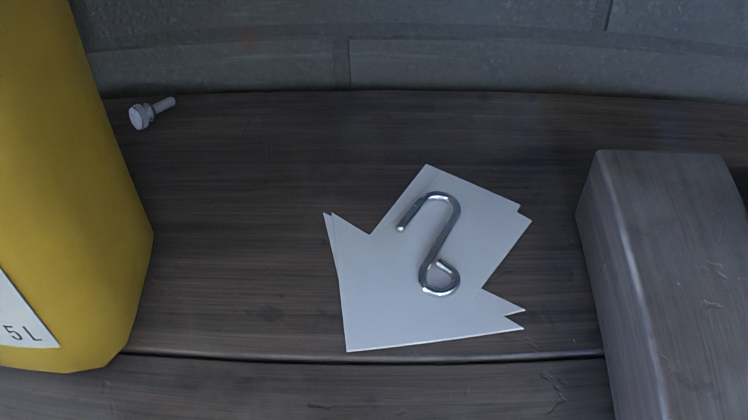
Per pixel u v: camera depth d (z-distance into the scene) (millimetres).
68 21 243
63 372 305
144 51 460
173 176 409
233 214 385
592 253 338
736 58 442
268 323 333
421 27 446
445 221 375
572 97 455
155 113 439
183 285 350
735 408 224
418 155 415
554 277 348
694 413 225
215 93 493
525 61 461
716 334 250
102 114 288
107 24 438
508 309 334
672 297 265
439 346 322
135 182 406
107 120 295
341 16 436
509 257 358
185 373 313
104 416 294
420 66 469
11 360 298
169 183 404
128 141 434
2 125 198
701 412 225
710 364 240
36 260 239
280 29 449
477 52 457
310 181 402
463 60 463
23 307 253
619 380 284
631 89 475
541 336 323
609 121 436
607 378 303
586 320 327
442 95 456
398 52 460
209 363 317
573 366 309
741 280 268
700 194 307
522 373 309
